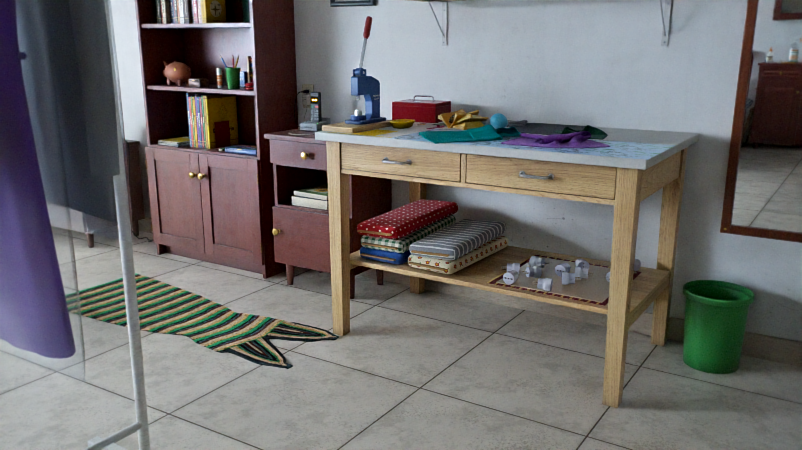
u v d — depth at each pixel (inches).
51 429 88.38
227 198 142.92
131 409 92.90
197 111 146.19
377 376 101.55
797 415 91.51
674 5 103.94
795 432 87.63
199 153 144.00
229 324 119.38
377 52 131.73
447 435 86.58
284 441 85.39
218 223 145.76
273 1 134.22
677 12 103.92
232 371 103.21
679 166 104.41
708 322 100.89
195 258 154.97
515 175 93.69
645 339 113.98
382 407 93.09
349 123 110.77
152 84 150.95
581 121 114.44
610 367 92.24
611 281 89.70
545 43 114.92
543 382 99.80
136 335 74.13
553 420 89.98
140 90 167.73
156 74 151.44
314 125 132.93
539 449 83.70
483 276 105.91
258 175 137.05
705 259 108.88
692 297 101.53
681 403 94.26
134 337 74.11
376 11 130.07
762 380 100.64
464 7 120.94
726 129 103.68
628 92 109.74
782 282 104.01
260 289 136.59
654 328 111.67
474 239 110.21
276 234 133.72
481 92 122.48
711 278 109.00
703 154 105.97
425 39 126.02
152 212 155.38
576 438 86.00
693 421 89.91
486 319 121.94
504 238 118.93
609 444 84.78
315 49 138.96
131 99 170.03
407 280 138.27
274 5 134.57
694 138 102.97
